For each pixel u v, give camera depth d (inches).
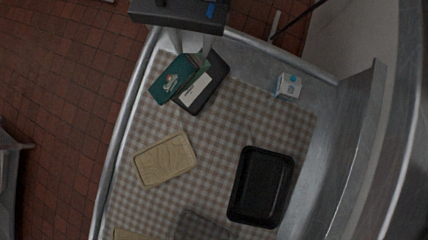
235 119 30.68
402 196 3.08
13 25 67.30
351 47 31.24
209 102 30.76
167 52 31.00
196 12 10.46
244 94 30.77
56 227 64.65
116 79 66.09
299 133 30.58
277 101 30.72
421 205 3.06
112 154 29.68
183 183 30.45
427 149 3.10
